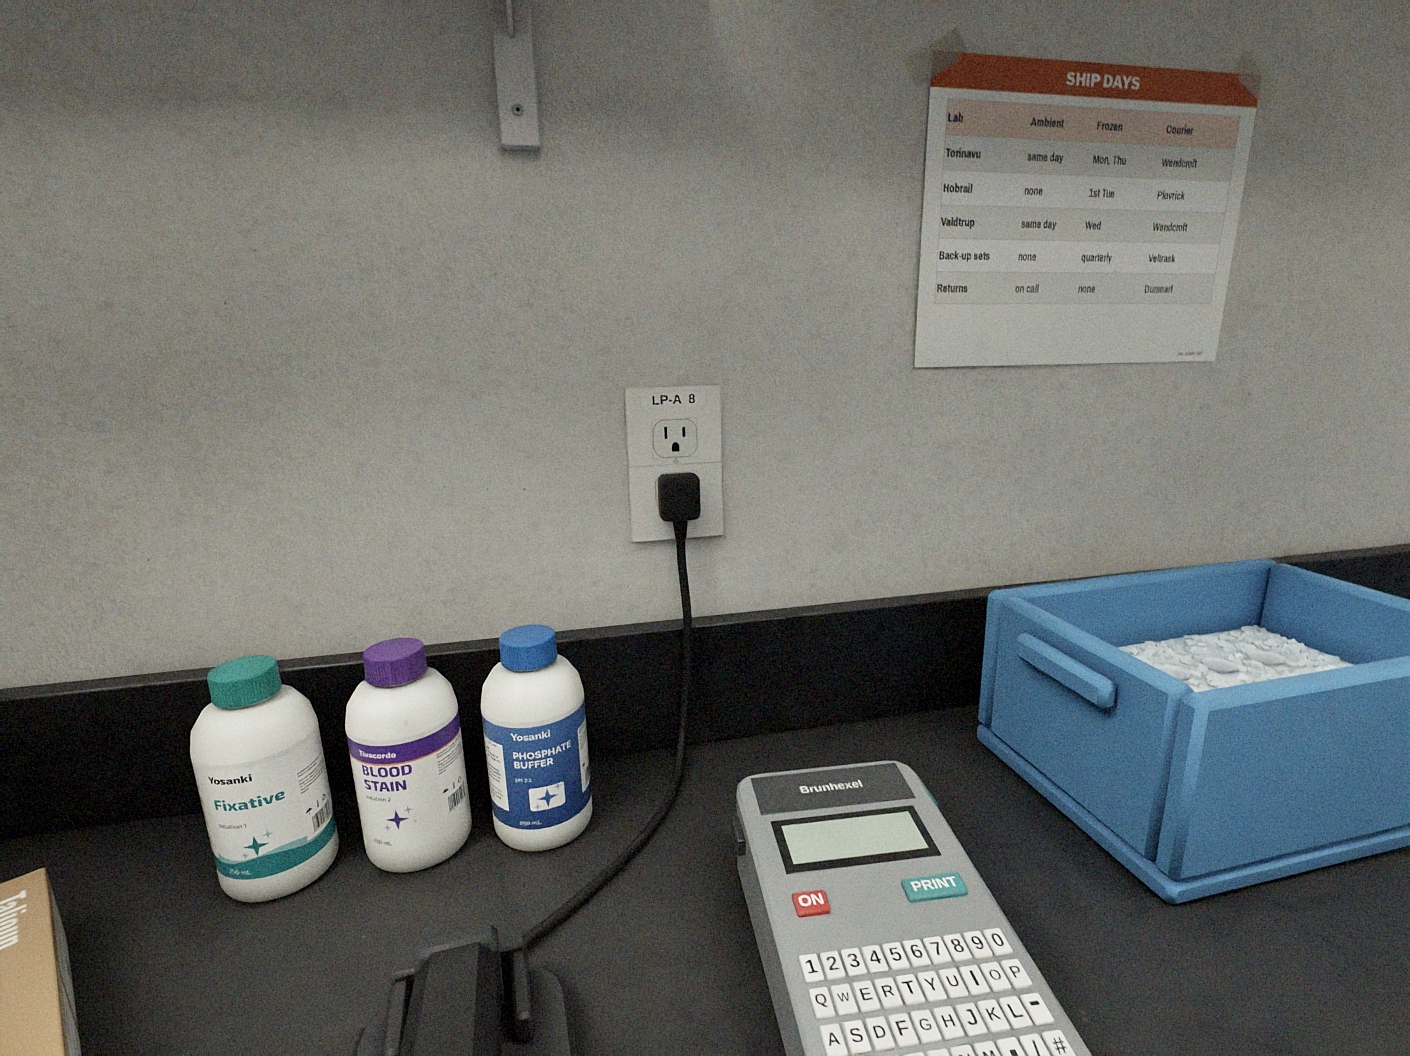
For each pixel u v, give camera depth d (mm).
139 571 477
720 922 394
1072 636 451
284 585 499
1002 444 589
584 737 458
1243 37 547
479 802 501
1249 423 635
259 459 476
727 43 474
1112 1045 321
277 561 494
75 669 484
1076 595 533
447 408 493
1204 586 562
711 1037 329
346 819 487
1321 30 559
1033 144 532
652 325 508
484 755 531
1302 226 598
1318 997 341
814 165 504
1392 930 378
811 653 568
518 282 483
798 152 500
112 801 484
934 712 605
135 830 481
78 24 403
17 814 473
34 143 411
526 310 488
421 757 420
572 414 511
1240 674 500
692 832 466
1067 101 529
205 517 478
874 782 420
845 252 524
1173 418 617
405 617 521
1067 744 460
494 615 535
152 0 407
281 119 433
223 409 464
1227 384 620
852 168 510
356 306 466
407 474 498
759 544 566
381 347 475
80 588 472
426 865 436
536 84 457
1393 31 572
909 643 585
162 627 489
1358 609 511
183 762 487
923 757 541
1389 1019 330
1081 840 450
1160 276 580
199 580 486
